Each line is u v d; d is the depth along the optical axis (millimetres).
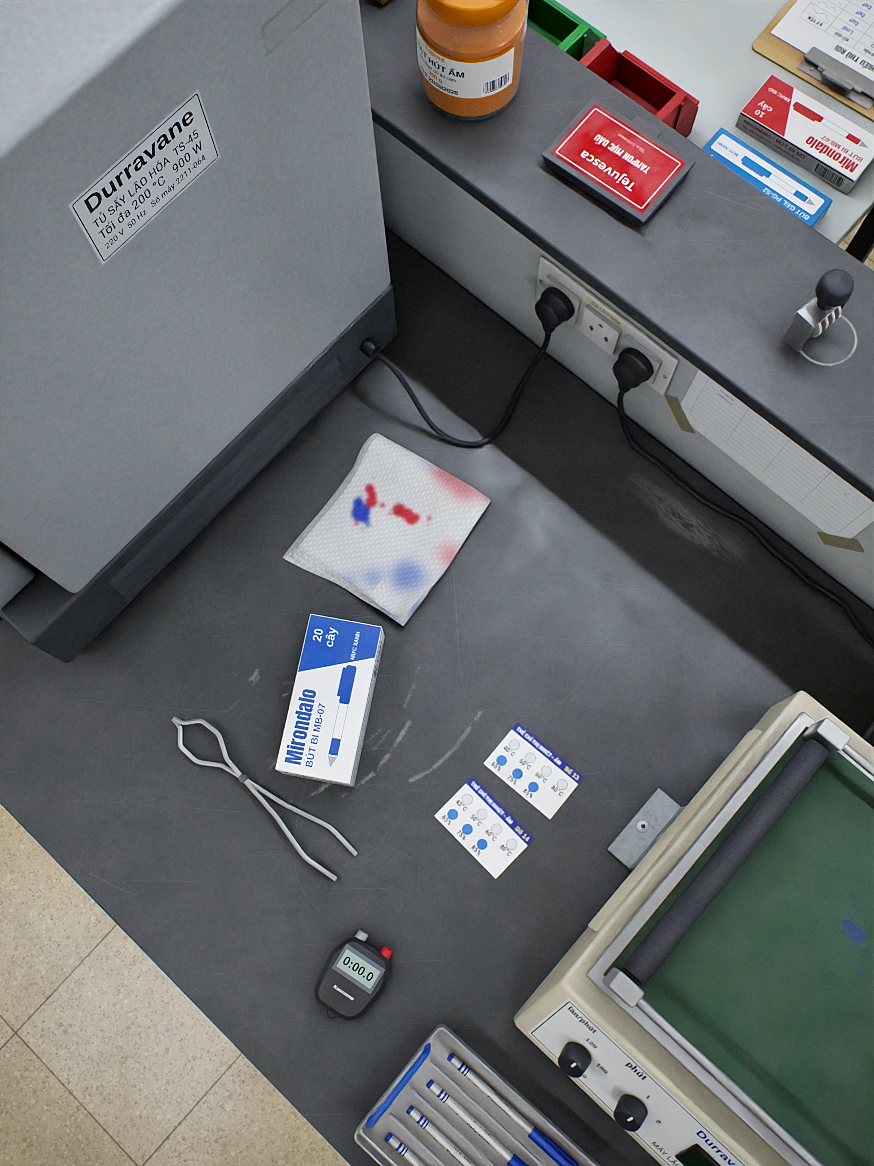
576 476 1152
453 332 1202
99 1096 1741
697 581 1118
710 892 877
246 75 688
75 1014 1775
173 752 1085
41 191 617
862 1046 872
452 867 1048
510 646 1105
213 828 1064
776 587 1114
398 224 1218
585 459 1157
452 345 1198
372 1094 996
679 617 1108
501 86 935
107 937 1806
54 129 594
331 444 1170
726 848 888
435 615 1116
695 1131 899
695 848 920
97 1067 1752
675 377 1035
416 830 1058
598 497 1145
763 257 927
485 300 1207
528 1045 1003
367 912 1039
